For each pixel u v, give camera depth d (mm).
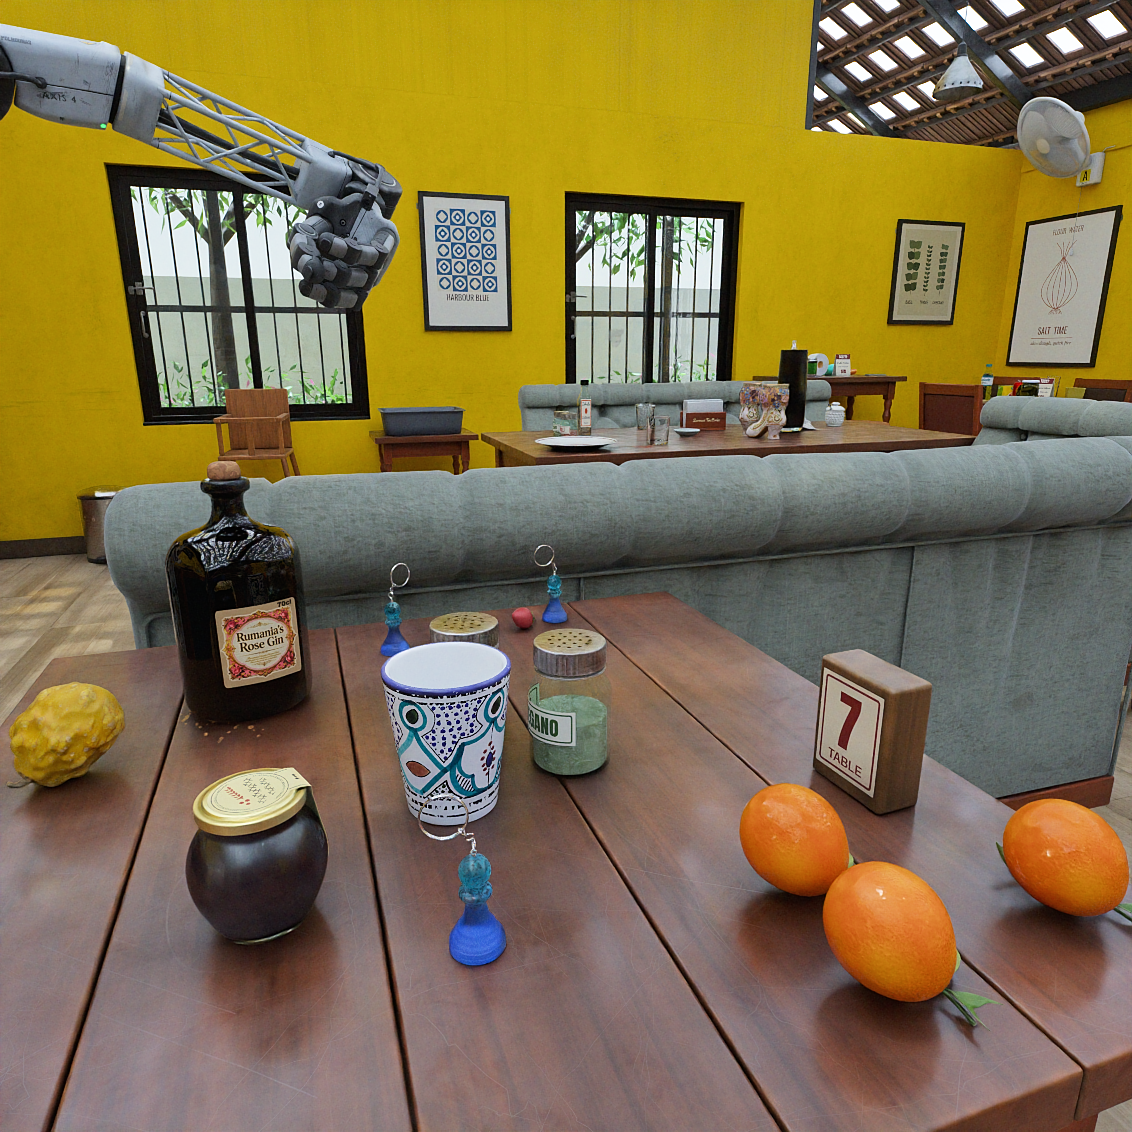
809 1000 373
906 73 5567
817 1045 349
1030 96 5113
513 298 4621
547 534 1026
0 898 445
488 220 4446
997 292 5680
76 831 507
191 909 435
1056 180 5241
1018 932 416
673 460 1120
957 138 6001
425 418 4225
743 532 1125
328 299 915
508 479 1025
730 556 1196
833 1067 338
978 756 1491
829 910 369
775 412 2756
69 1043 351
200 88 956
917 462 1221
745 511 1109
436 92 4215
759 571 1224
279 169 1027
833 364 5257
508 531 1007
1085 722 1561
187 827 511
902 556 1314
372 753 605
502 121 4354
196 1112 319
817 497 1145
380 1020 362
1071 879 399
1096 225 4986
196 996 376
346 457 4558
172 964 396
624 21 4418
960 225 5412
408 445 4237
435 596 1066
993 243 5562
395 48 4102
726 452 2523
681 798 542
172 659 793
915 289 5436
